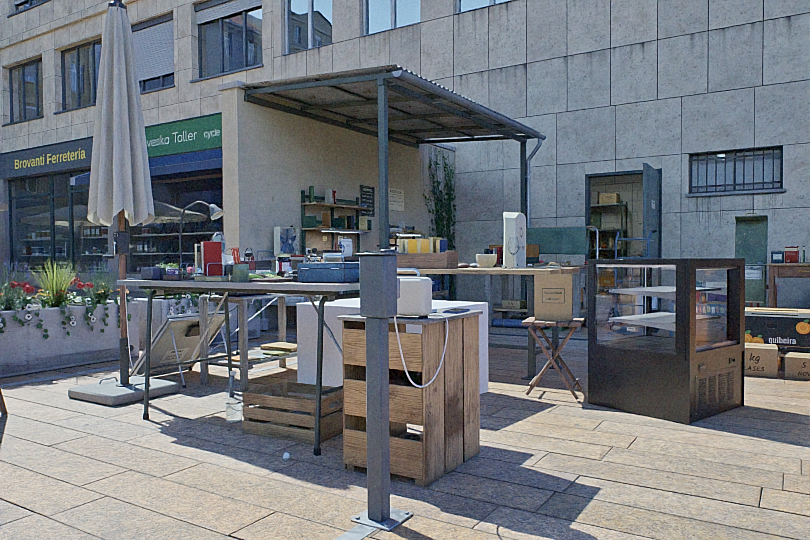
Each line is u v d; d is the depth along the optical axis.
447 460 2.456
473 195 11.196
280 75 13.571
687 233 9.342
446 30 11.396
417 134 9.798
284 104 7.629
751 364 4.385
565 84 10.260
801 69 8.531
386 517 2.021
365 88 6.926
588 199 10.160
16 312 4.591
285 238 7.414
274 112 7.485
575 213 10.229
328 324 3.853
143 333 5.830
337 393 3.012
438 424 2.392
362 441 2.455
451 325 2.475
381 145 6.115
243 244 7.084
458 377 2.530
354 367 2.555
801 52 8.525
